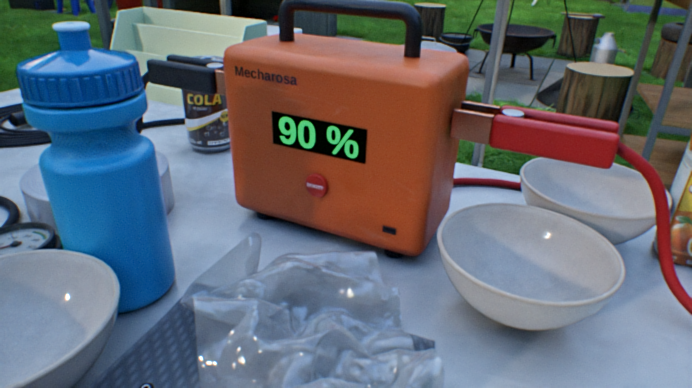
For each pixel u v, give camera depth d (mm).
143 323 353
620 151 351
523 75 4048
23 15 6003
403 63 371
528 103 3321
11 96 828
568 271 381
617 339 353
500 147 373
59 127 288
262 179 454
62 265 329
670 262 367
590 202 498
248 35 2137
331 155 408
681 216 420
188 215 492
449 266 334
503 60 4560
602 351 342
